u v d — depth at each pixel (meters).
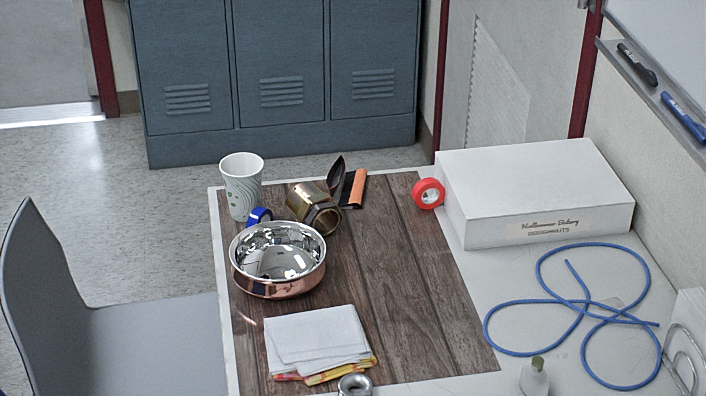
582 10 1.898
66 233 2.955
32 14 4.244
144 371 1.863
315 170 3.245
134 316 1.962
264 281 1.541
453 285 1.625
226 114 3.171
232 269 1.596
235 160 1.759
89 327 1.905
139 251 2.884
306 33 3.055
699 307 1.392
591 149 1.847
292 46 3.072
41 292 1.745
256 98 3.157
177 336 1.931
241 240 1.624
